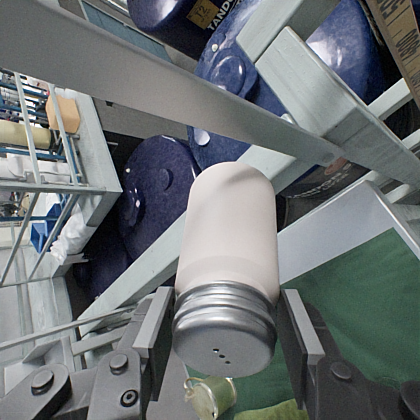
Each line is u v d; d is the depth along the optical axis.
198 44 3.796
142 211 3.179
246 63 2.032
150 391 0.086
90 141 3.065
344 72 1.822
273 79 0.227
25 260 5.223
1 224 5.393
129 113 4.071
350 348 0.338
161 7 3.288
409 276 0.297
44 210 4.342
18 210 5.214
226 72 2.087
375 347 0.320
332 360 0.076
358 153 0.261
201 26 3.482
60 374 0.074
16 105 3.367
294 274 0.393
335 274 0.351
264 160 0.233
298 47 0.212
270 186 0.164
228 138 2.361
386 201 0.329
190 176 2.957
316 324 0.097
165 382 5.597
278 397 0.409
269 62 0.230
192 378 0.497
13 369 0.406
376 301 0.319
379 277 0.317
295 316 0.095
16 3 0.061
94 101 3.715
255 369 0.096
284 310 0.105
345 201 0.344
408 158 0.357
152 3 3.348
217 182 0.147
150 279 0.358
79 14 4.870
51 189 2.423
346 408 0.063
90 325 0.492
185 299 0.101
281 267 0.408
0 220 2.883
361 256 0.330
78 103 3.324
